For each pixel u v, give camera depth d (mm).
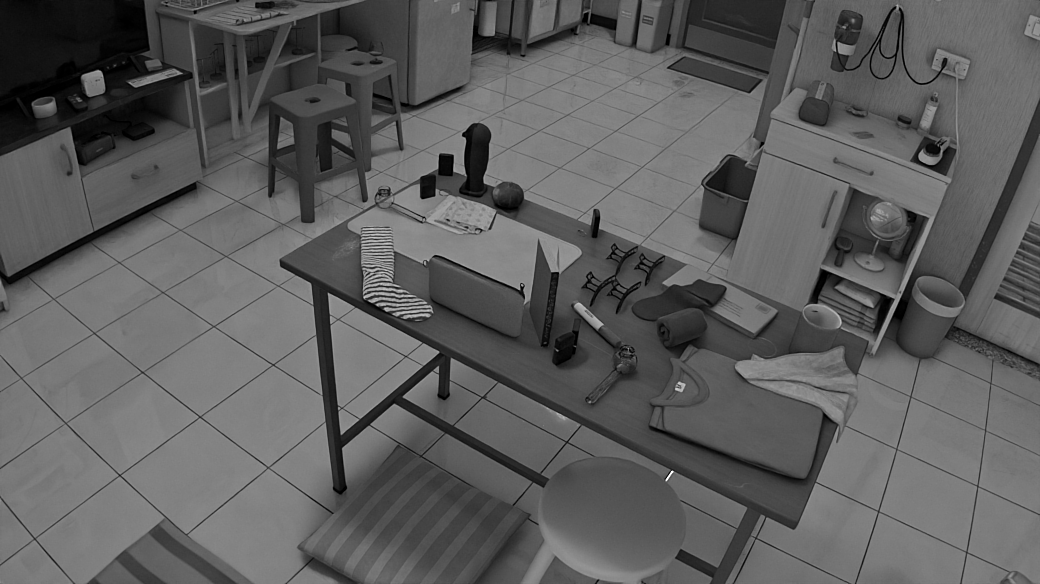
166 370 2234
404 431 2138
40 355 2216
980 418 2365
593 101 4307
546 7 4816
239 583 1672
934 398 2436
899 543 1922
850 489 2080
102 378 2171
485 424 2190
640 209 3309
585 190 3405
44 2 2350
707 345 1399
